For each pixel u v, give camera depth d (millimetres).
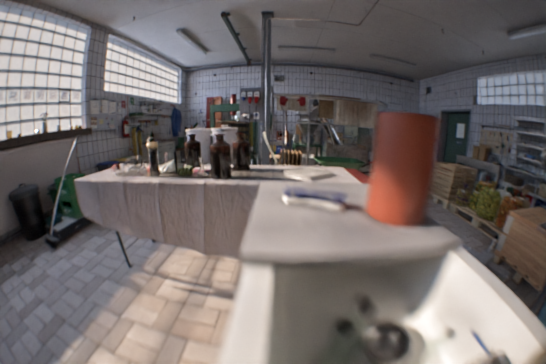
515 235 799
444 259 386
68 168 2048
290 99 3066
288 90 5832
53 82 1592
